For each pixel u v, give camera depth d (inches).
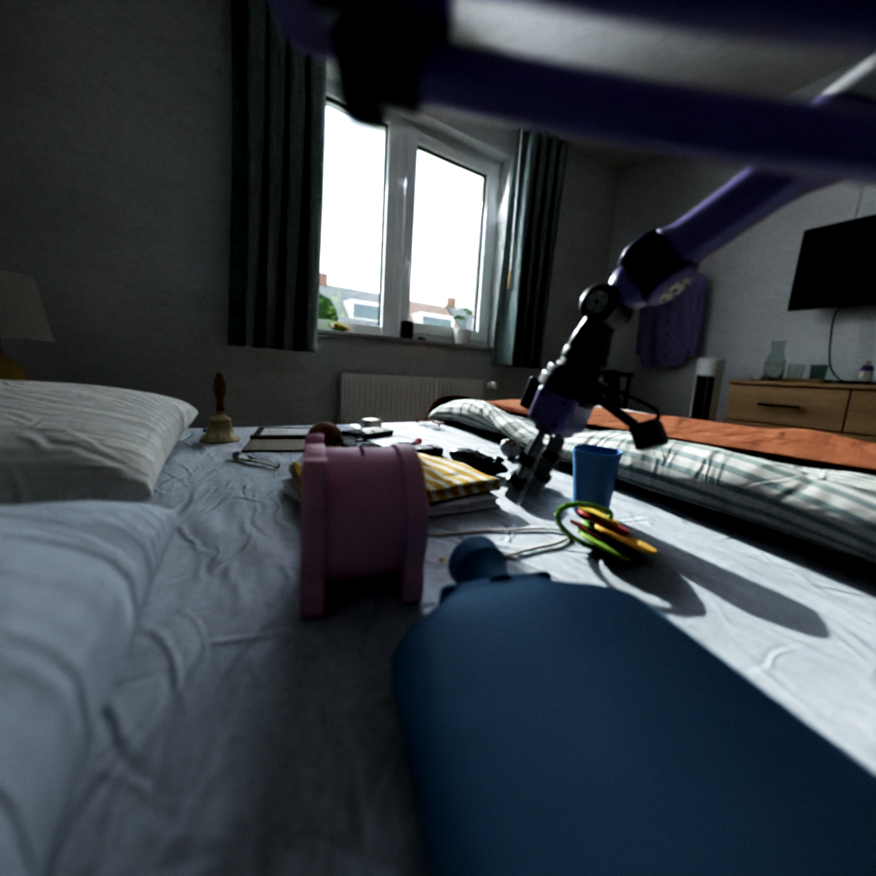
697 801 5.63
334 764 7.70
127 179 61.36
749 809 5.60
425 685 7.59
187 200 65.56
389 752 7.97
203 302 68.59
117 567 8.63
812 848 5.24
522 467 15.81
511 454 34.85
